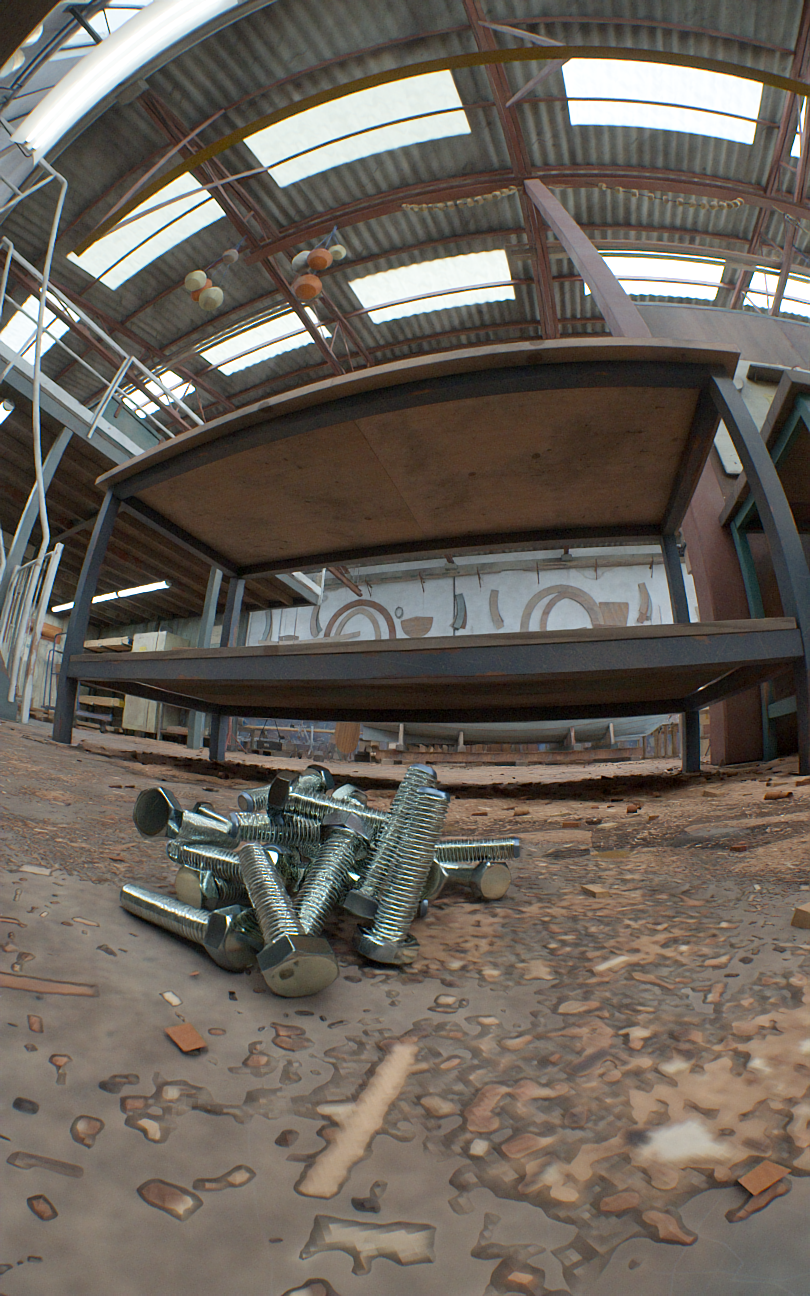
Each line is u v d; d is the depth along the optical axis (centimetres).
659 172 229.4
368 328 634.5
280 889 11.2
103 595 598.7
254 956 9.8
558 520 127.6
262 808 20.0
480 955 11.6
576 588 1122.9
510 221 383.8
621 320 161.9
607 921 13.4
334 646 67.2
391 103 198.1
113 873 14.6
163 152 206.4
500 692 97.3
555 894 17.9
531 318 595.8
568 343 65.6
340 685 95.6
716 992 6.3
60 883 11.3
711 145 159.1
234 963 9.0
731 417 56.3
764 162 142.3
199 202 304.7
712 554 124.2
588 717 115.0
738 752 105.8
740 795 38.9
